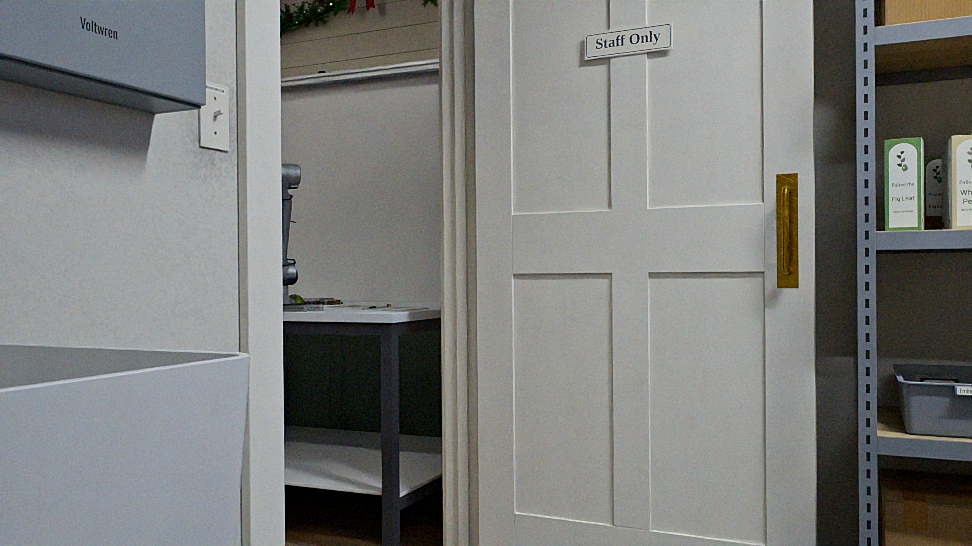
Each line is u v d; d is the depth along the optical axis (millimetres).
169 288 1352
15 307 1106
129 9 1146
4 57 991
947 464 2195
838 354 2301
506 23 2362
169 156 1354
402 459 3093
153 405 547
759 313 2071
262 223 1536
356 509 3263
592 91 2259
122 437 526
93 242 1219
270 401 1554
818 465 2325
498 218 2378
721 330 2112
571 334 2291
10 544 459
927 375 2064
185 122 1387
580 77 2274
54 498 483
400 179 3634
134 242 1288
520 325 2359
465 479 2463
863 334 1853
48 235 1151
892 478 2080
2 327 1089
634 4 2197
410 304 3317
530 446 2348
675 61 2159
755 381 2076
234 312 1492
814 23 2320
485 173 2395
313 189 3812
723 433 2112
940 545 1853
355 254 3727
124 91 1159
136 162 1292
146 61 1173
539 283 2332
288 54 4833
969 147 1827
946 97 2189
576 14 2278
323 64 4733
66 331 1177
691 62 2141
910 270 2227
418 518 3135
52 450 480
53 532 483
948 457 1789
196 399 583
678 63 2155
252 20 1514
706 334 2129
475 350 2460
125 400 526
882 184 2253
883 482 2039
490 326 2392
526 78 2345
